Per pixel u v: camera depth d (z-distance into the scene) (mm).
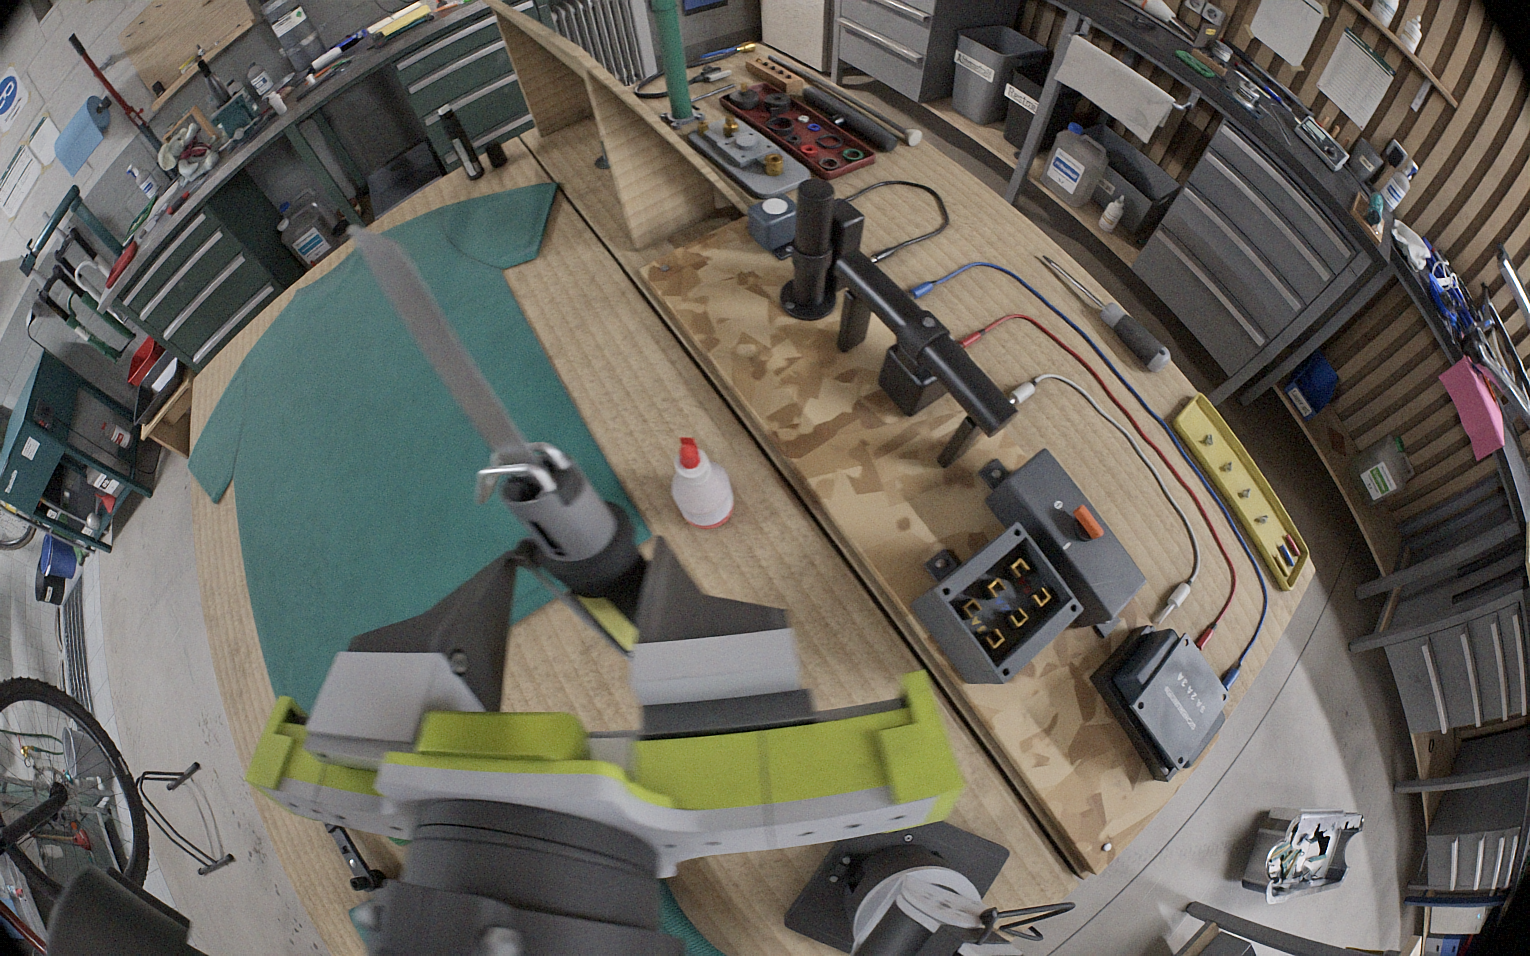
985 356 540
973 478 472
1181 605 429
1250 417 1418
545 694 436
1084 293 570
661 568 159
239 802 1067
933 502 466
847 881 354
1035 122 1398
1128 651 384
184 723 1157
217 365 624
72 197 538
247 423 564
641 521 488
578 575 152
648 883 87
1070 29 1030
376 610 463
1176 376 524
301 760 100
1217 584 432
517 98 1481
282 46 1039
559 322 581
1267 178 808
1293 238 815
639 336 567
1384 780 812
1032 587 379
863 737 109
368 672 115
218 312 1269
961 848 357
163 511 1498
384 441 534
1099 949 871
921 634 430
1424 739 696
